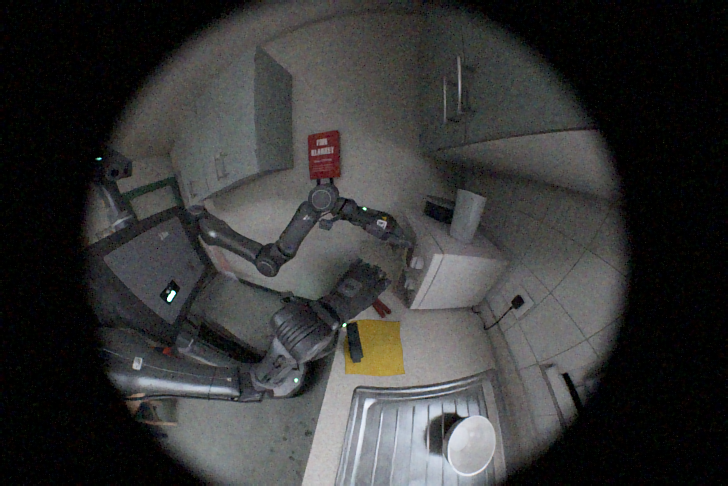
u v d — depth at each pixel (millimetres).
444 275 330
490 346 247
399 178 637
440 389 194
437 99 186
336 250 988
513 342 170
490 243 350
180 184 732
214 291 1408
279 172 685
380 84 306
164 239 117
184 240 194
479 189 419
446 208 444
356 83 315
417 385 223
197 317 270
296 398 590
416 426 123
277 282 1399
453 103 136
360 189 712
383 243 857
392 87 308
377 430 130
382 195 713
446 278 335
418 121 411
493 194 332
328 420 152
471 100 85
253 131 294
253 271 1398
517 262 232
